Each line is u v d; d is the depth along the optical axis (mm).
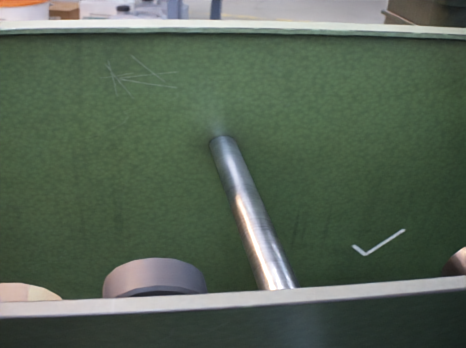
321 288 253
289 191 665
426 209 717
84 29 498
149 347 250
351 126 618
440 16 618
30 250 670
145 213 657
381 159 653
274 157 631
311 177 656
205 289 267
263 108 588
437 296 255
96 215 649
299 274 762
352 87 586
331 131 619
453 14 608
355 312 253
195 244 699
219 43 535
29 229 649
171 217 666
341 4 4533
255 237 437
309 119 605
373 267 775
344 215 703
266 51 547
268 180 650
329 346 269
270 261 408
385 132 629
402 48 564
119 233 671
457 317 270
